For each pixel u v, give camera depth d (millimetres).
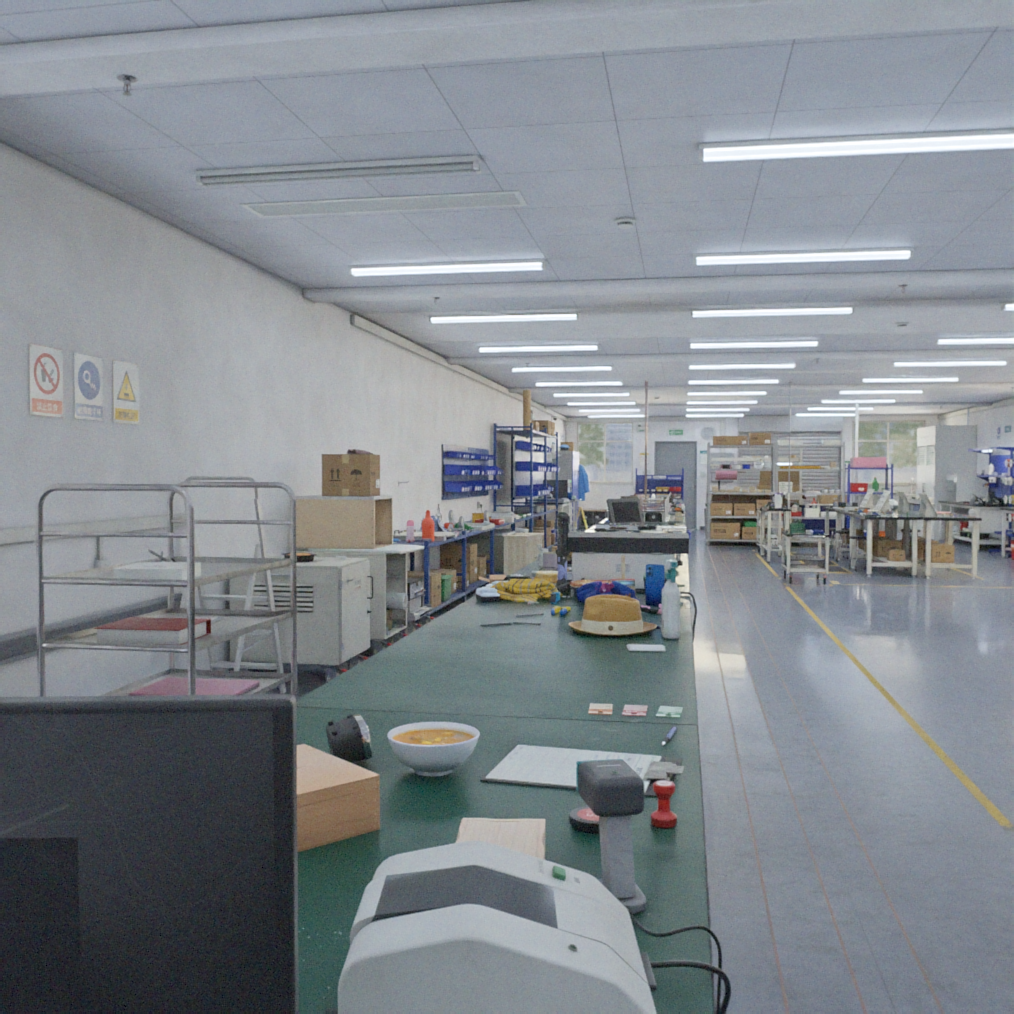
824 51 3166
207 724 508
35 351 4287
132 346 5055
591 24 2849
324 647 5966
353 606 6159
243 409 6346
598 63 3271
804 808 3889
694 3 2751
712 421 23150
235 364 6226
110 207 4845
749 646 7555
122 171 4454
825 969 2618
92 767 495
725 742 4849
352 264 6453
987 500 17464
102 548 4780
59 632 4428
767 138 3997
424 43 2979
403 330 9442
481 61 3258
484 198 4892
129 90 3238
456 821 1469
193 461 5701
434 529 9636
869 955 2694
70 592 4556
